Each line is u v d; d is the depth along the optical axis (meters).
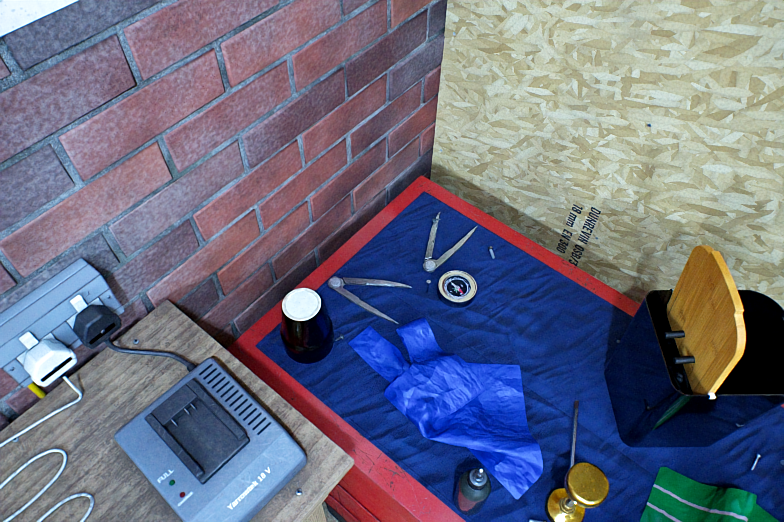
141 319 0.891
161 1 0.658
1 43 0.553
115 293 0.835
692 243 1.093
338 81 0.976
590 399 1.029
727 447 0.983
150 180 0.777
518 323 1.116
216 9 0.715
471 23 1.106
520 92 1.133
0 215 0.640
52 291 0.720
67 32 0.590
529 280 1.174
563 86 1.062
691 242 1.093
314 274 1.176
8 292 0.702
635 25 0.910
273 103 0.886
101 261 0.784
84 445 0.778
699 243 1.083
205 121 0.799
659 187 1.064
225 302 1.061
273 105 0.888
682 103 0.939
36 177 0.649
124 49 0.654
